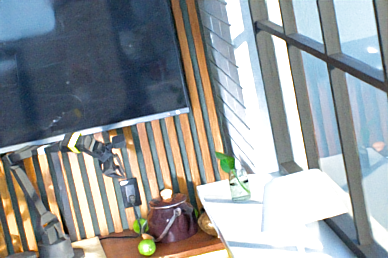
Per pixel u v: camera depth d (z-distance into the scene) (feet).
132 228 13.944
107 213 13.958
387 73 7.130
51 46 13.109
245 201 11.419
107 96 13.314
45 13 13.024
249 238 10.203
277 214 7.529
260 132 12.239
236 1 11.913
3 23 12.985
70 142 12.464
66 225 13.920
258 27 11.805
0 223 13.713
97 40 13.165
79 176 13.722
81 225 13.945
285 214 7.488
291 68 10.414
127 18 13.159
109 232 14.011
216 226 10.887
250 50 12.040
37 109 13.236
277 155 12.212
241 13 11.946
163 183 13.975
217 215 11.127
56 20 13.056
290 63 10.403
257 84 12.126
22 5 12.972
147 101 13.390
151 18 13.196
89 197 13.887
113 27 13.159
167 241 13.071
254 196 11.535
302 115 10.519
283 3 10.280
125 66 13.270
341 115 8.857
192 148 13.839
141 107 13.395
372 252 8.889
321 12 8.669
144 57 13.278
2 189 13.630
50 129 13.305
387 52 7.102
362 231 9.077
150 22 13.204
